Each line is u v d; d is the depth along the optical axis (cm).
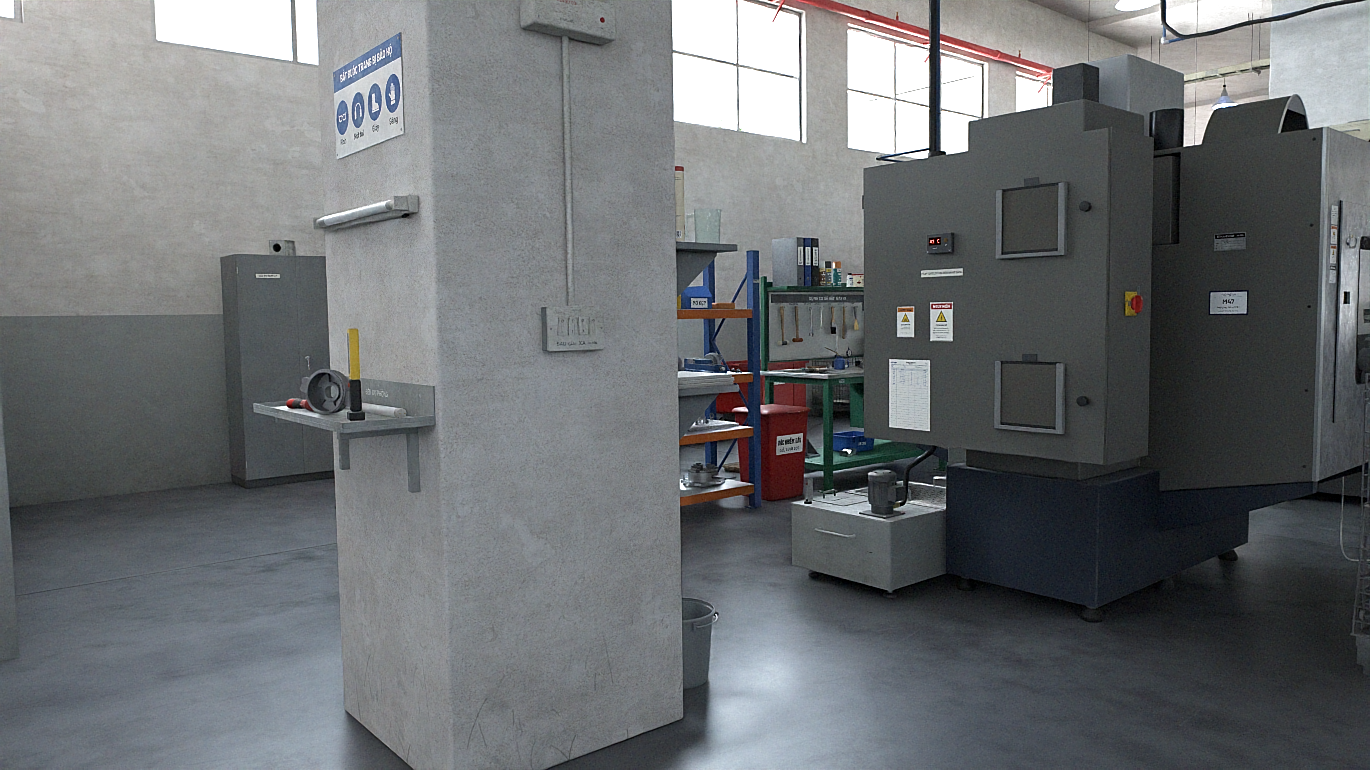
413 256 246.1
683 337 1049.9
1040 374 351.5
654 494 285.6
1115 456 341.4
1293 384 367.2
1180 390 400.2
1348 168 372.3
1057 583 389.9
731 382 308.9
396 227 253.5
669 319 286.3
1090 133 333.1
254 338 716.2
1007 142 398.5
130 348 704.9
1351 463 391.2
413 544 256.5
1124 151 335.7
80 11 675.2
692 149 1046.3
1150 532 405.6
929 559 429.7
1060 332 346.0
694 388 296.7
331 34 282.7
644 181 278.0
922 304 392.3
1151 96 430.7
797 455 654.2
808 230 1171.8
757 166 1111.1
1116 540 385.6
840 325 765.6
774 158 1128.5
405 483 258.4
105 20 685.3
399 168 249.8
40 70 661.6
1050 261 347.4
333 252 291.5
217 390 744.9
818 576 456.5
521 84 250.4
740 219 1097.4
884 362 409.3
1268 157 369.4
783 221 1142.9
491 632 251.9
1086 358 338.9
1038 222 348.7
